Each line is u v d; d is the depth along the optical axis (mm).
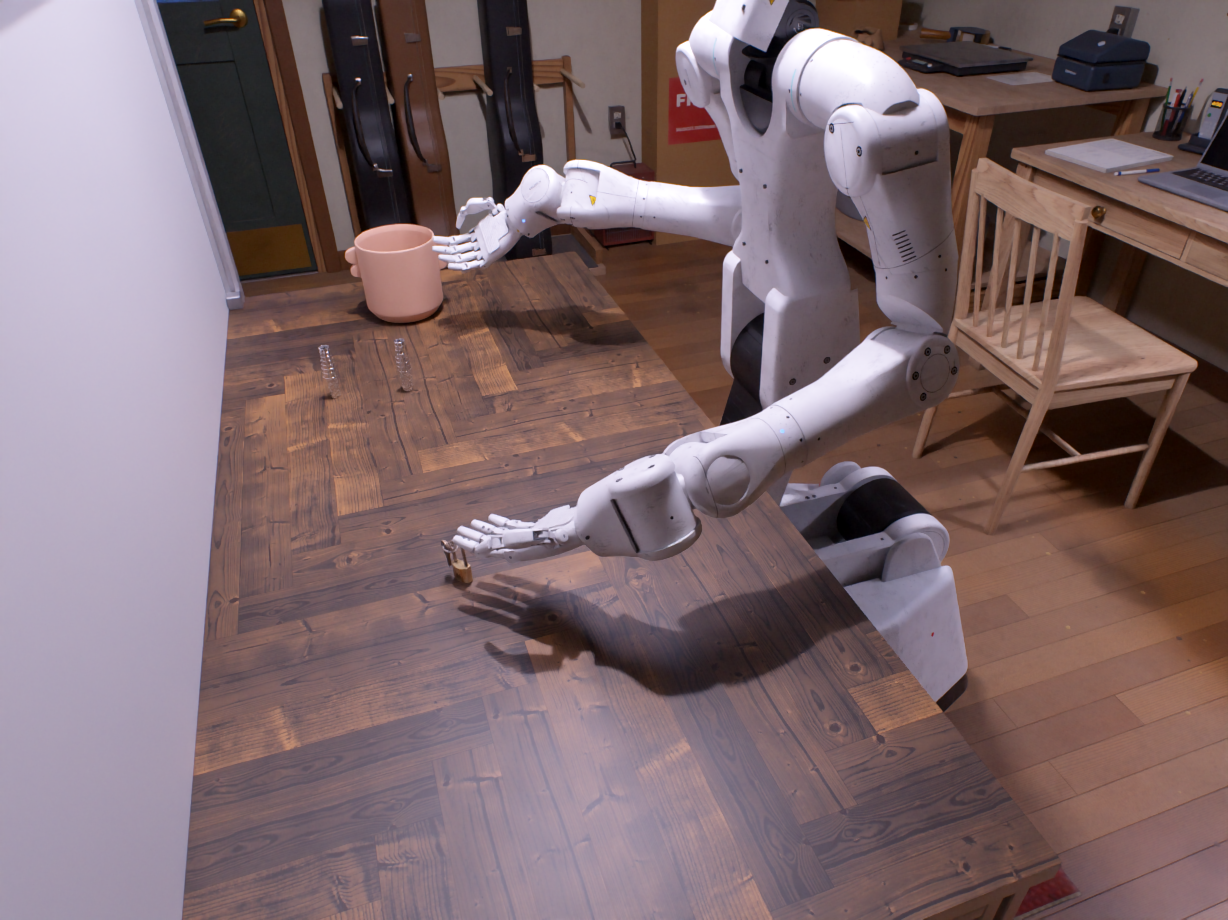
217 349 1503
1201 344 2844
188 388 1204
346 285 1826
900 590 1541
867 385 964
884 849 781
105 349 862
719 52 1139
